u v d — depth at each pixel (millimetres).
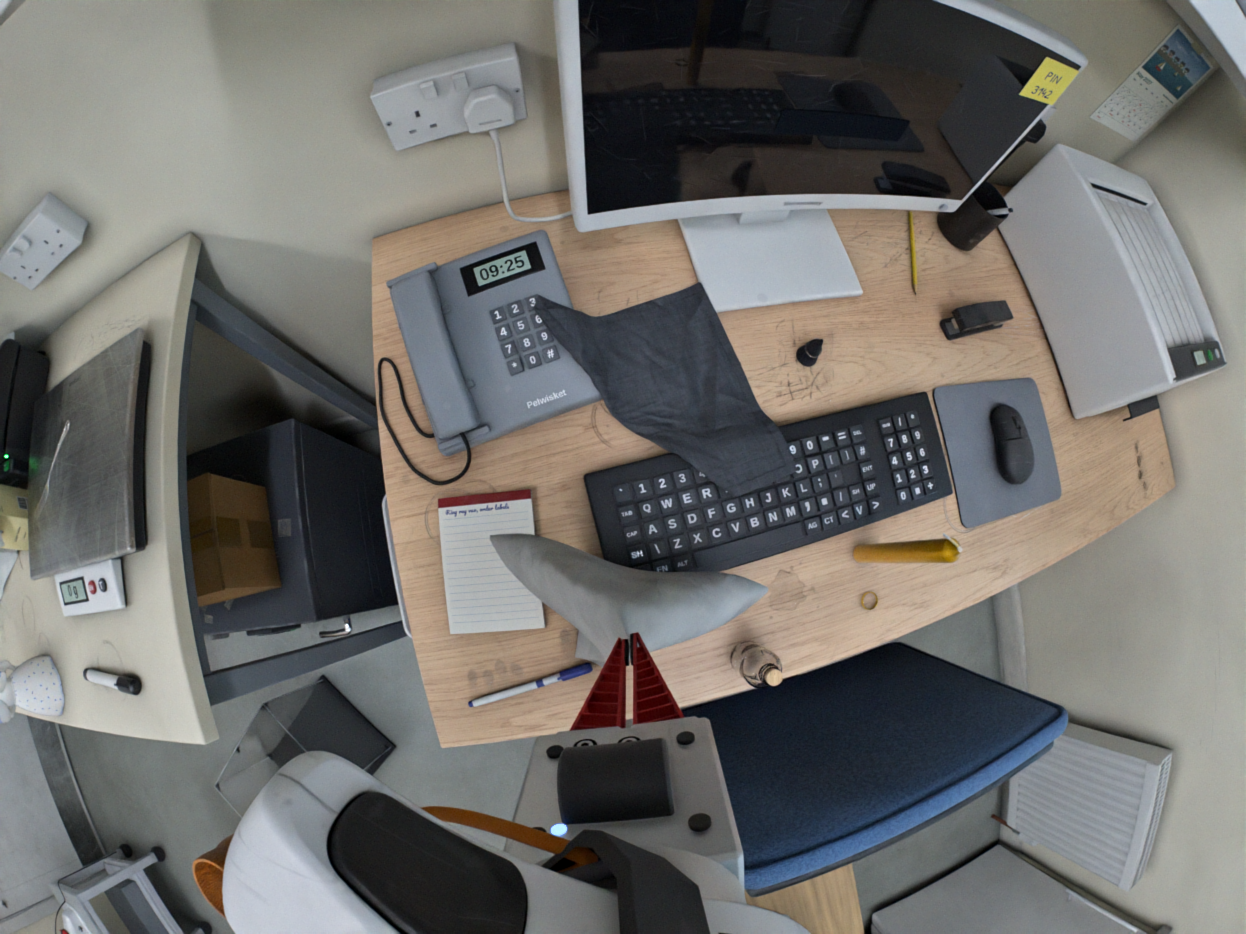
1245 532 394
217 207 402
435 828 60
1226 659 413
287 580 754
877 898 1102
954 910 892
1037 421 575
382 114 362
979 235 570
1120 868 501
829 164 407
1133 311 407
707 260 576
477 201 583
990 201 556
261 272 554
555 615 517
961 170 411
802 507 526
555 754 146
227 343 677
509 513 525
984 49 231
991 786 367
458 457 540
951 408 569
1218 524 470
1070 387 569
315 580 779
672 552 515
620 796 116
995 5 190
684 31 243
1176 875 335
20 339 338
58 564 300
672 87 296
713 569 519
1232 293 349
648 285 580
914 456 540
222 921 942
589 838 78
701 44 256
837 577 534
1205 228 363
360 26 273
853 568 536
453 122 405
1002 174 627
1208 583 493
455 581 512
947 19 209
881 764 430
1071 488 566
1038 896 740
